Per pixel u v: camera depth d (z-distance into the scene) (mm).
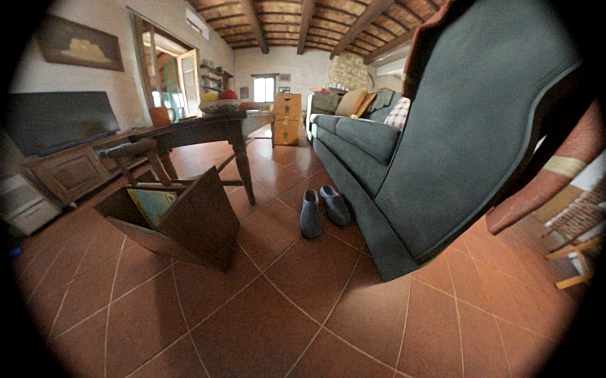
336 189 714
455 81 72
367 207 397
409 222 211
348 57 3238
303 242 403
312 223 428
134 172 668
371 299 208
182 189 180
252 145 1463
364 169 478
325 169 947
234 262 297
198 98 1934
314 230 406
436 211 144
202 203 218
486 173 58
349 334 136
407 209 223
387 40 1762
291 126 1357
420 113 166
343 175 615
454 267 198
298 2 1052
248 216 487
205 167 866
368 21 1178
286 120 1306
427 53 94
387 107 845
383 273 248
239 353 85
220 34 1760
